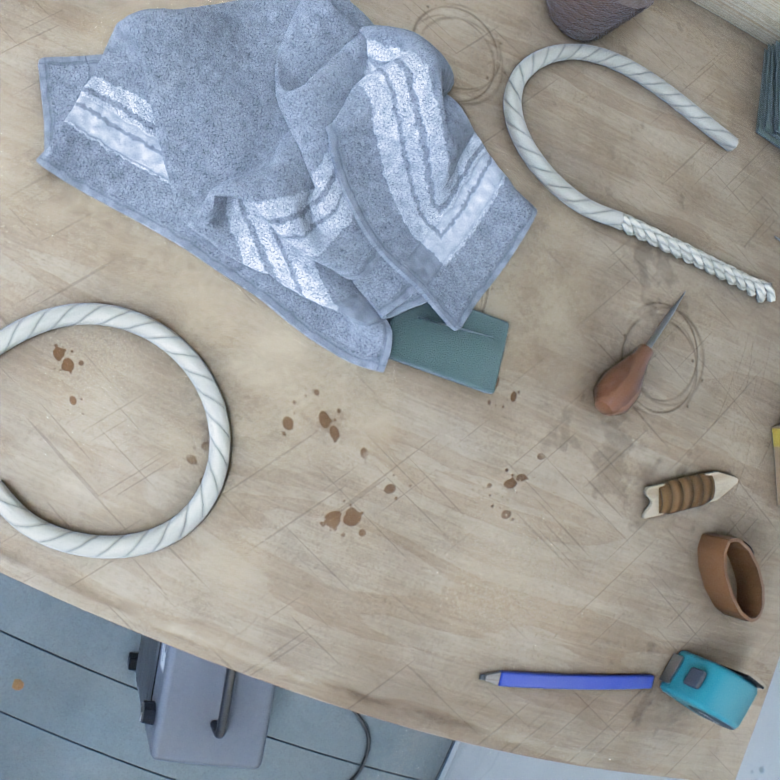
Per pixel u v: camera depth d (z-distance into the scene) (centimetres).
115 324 51.3
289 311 52.9
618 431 51.6
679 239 56.8
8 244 53.9
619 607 47.3
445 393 52.1
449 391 52.1
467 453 50.8
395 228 54.0
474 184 56.4
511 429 51.4
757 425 51.9
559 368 53.0
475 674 45.8
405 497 49.7
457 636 46.6
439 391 52.1
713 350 53.9
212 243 53.4
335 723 115.1
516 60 61.0
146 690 98.8
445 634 46.7
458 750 111.2
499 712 44.8
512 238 54.9
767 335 54.4
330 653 46.1
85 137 54.8
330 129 50.7
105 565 47.5
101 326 52.4
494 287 54.7
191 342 52.4
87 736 113.0
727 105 61.1
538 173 56.8
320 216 52.9
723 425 51.9
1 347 50.3
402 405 51.7
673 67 61.9
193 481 49.5
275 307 52.9
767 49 62.8
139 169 55.8
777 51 60.6
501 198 55.5
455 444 51.0
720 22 64.0
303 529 48.7
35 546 47.6
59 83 57.5
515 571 48.2
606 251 56.1
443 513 49.4
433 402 51.9
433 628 46.8
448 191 55.9
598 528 49.2
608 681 44.9
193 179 55.0
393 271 53.0
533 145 57.0
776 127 57.9
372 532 48.8
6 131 56.5
